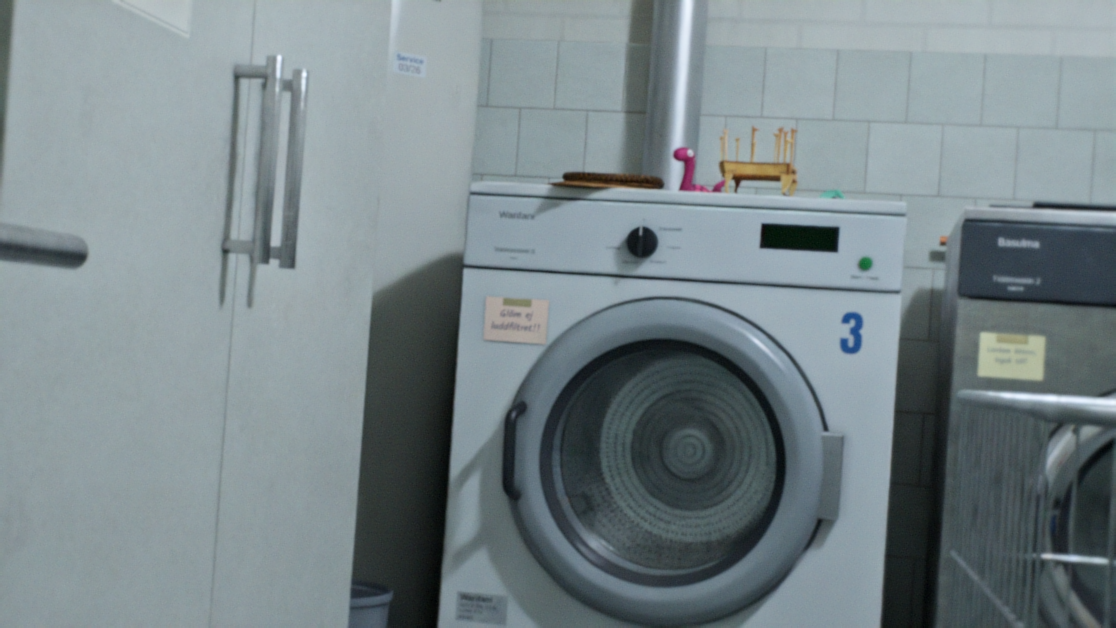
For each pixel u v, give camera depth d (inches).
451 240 127.11
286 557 92.81
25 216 62.27
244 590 86.83
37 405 64.09
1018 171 134.87
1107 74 133.76
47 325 64.44
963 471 64.50
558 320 110.06
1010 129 135.10
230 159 81.20
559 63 142.64
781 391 105.16
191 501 79.25
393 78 122.15
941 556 105.60
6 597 62.77
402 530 123.86
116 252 69.80
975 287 105.40
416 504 124.94
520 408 107.67
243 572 86.52
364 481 121.70
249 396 85.70
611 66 141.74
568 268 109.80
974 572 58.51
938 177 136.10
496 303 110.86
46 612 65.92
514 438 106.84
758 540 105.53
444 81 125.17
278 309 89.01
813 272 106.64
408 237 123.17
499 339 110.75
